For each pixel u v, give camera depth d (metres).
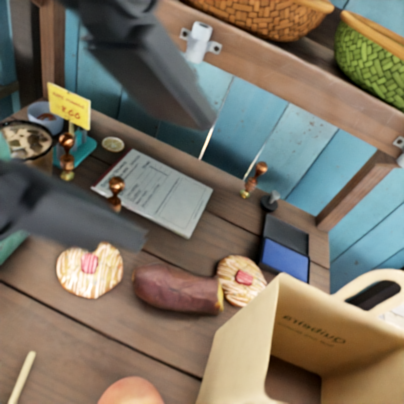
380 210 0.794
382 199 0.770
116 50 0.072
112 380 0.348
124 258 0.467
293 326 0.366
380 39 0.269
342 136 0.696
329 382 0.416
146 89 0.088
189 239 0.535
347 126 0.293
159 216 0.537
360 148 0.700
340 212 0.626
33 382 0.318
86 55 0.759
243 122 0.754
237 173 0.865
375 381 0.338
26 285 0.388
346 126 0.293
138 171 0.597
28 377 0.320
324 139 0.715
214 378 0.340
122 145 0.641
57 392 0.320
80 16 0.072
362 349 0.355
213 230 0.568
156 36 0.067
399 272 0.254
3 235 0.059
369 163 0.557
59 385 0.325
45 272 0.409
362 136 0.294
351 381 0.375
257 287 0.497
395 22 0.518
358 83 0.316
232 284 0.484
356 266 0.960
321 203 0.841
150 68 0.072
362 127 0.288
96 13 0.067
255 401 0.230
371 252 0.901
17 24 0.708
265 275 0.536
